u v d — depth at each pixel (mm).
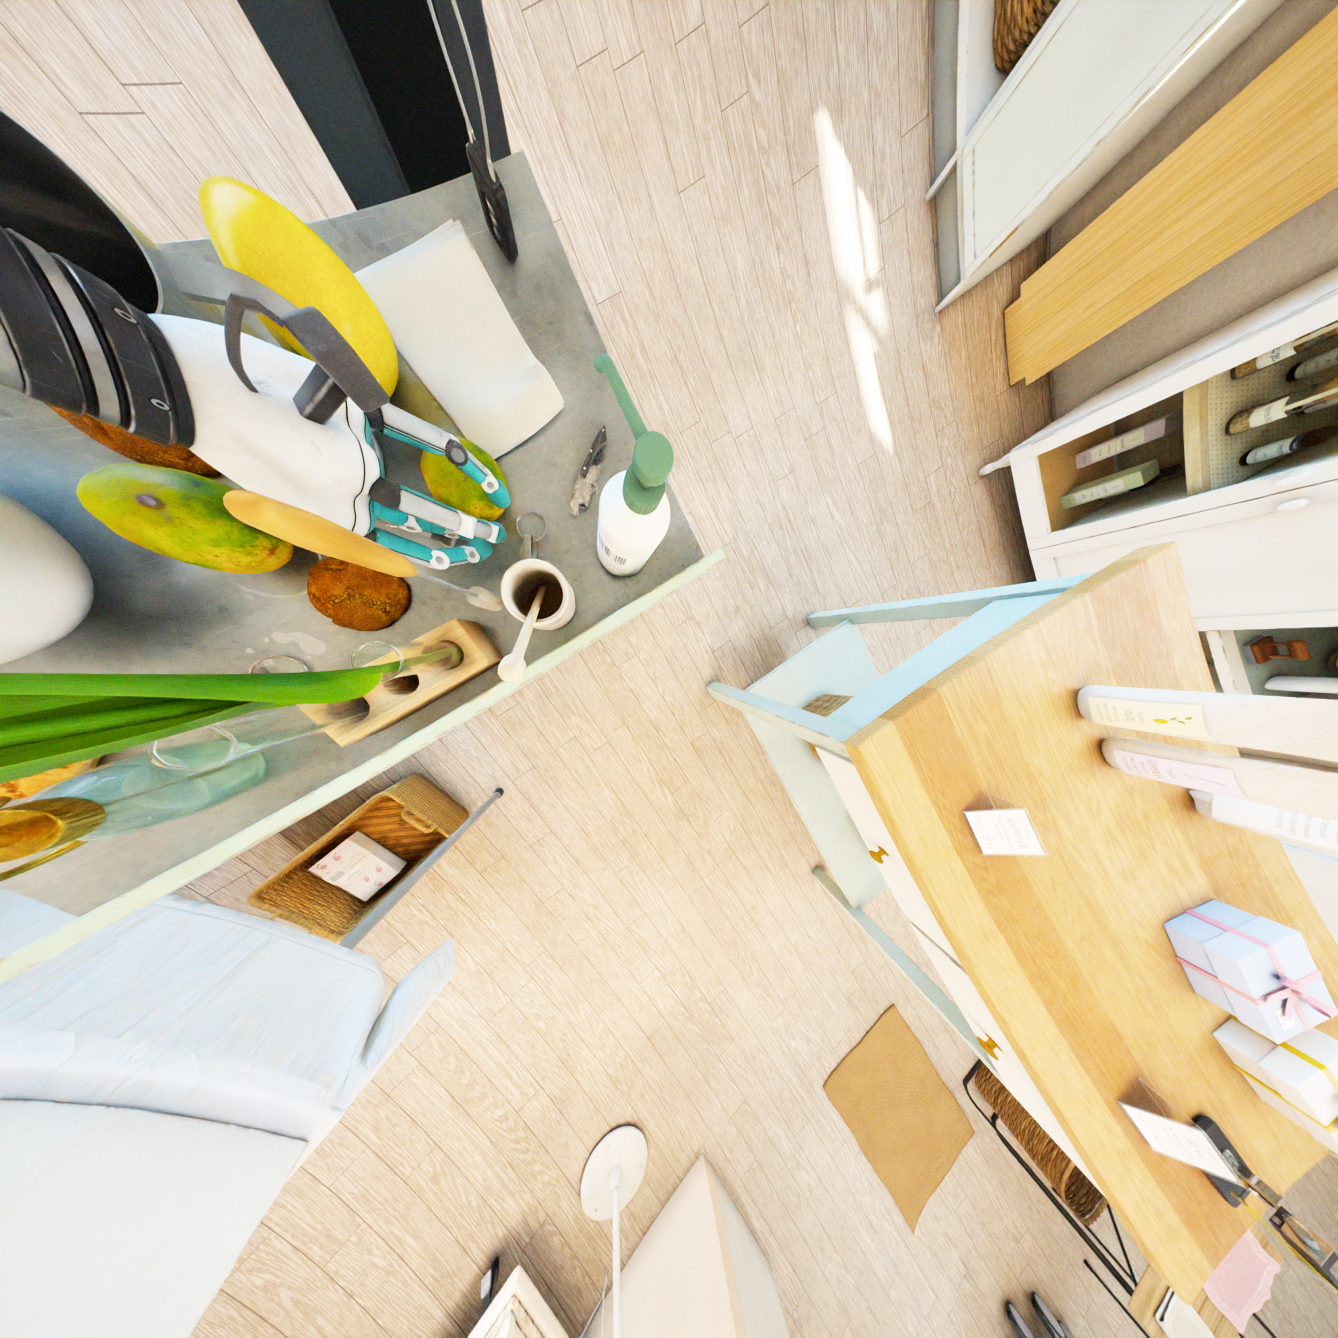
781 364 1216
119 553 311
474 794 1134
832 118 1164
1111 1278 2236
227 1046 451
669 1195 1540
